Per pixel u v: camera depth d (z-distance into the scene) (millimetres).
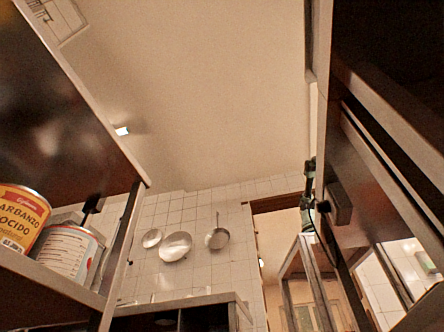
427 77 471
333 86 473
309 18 613
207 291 1946
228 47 2045
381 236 913
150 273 2645
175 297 2395
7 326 654
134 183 941
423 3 381
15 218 498
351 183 685
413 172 337
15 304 538
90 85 2308
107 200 3534
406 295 900
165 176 3235
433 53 437
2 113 710
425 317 431
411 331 493
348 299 789
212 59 2109
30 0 1361
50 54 603
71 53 2099
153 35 1954
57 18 1546
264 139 2762
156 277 2595
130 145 2839
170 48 2030
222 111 2479
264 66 2173
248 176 3187
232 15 1881
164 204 3320
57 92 673
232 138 2730
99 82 2291
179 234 2886
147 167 3103
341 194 640
